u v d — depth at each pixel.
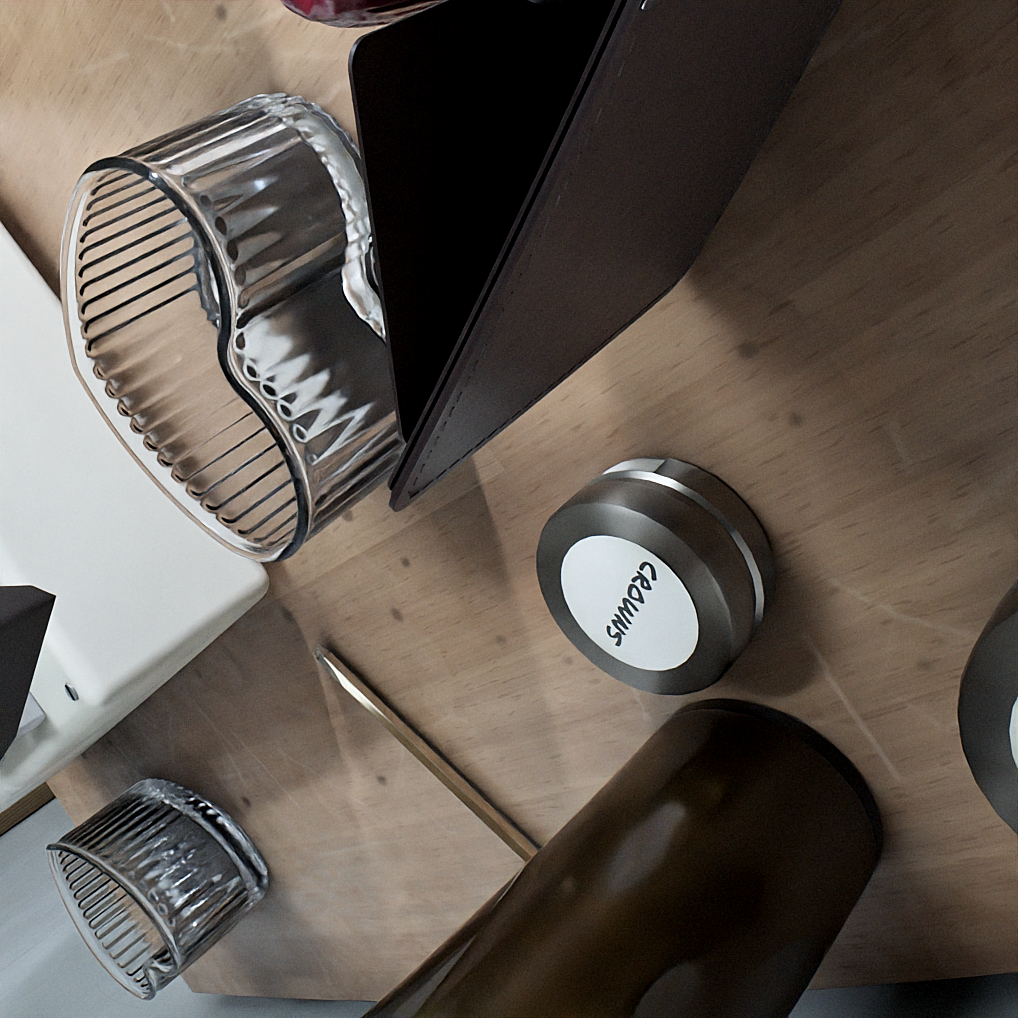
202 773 0.479
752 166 0.221
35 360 0.394
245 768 0.450
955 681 0.219
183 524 0.377
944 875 0.233
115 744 0.532
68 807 0.609
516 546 0.302
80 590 0.354
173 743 0.488
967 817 0.225
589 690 0.300
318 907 0.450
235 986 0.543
